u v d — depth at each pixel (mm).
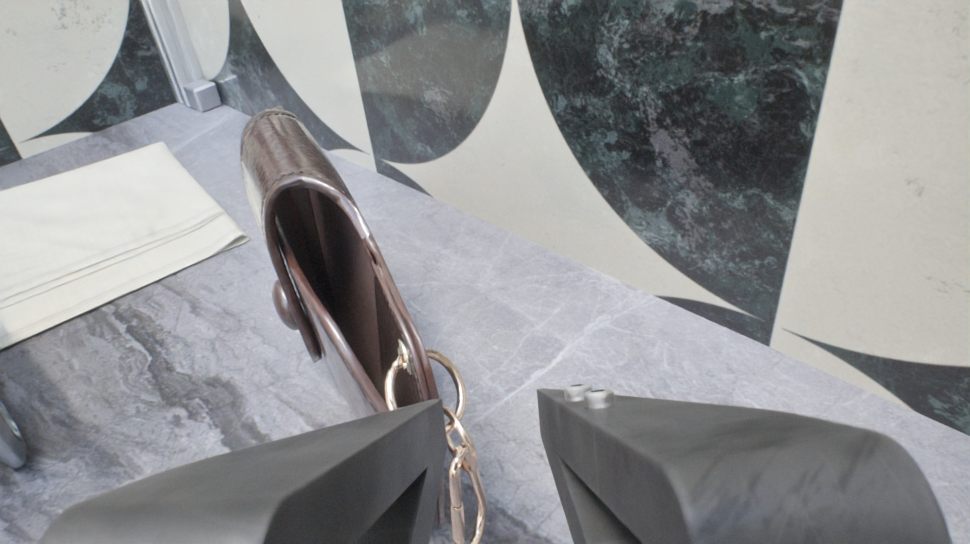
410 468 101
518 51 270
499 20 269
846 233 209
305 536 61
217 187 401
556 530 199
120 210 379
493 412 239
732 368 245
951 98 171
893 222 197
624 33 231
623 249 281
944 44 167
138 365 277
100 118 489
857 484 52
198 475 68
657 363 250
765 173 218
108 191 400
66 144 477
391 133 365
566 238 304
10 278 333
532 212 312
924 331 206
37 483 232
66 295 320
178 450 238
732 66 209
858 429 59
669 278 271
